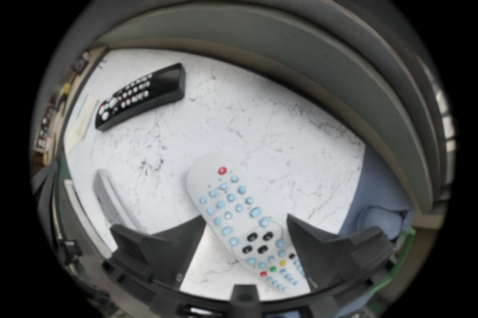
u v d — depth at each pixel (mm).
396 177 125
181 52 157
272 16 72
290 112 136
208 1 83
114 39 139
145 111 133
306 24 72
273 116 134
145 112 135
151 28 114
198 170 106
